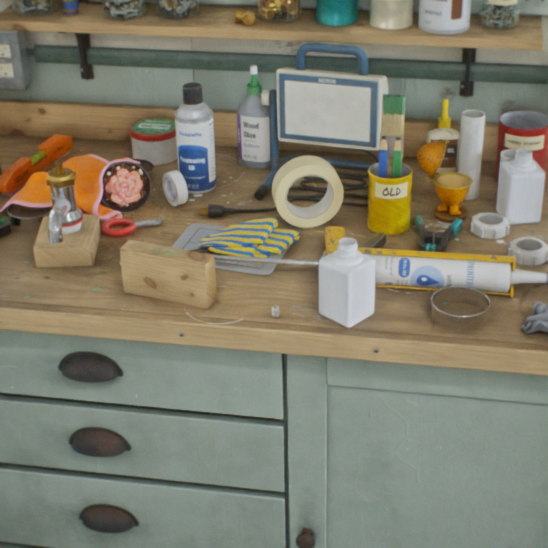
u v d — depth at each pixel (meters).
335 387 1.670
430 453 1.699
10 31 2.088
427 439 1.687
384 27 1.884
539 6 1.906
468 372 1.608
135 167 1.895
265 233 1.764
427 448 1.695
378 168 1.827
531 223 1.842
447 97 2.038
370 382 1.647
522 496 1.708
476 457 1.687
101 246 1.799
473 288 1.629
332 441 1.721
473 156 1.884
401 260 1.636
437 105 2.049
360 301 1.565
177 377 1.706
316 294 1.655
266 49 2.055
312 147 2.112
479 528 1.754
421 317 1.594
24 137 2.203
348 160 2.039
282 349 1.585
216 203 1.929
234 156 2.103
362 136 1.892
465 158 1.889
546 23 1.941
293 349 1.581
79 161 2.009
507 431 1.654
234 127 2.120
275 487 1.779
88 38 2.103
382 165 1.777
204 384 1.703
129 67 2.120
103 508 1.861
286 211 1.822
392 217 1.800
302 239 1.807
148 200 1.944
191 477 1.800
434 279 1.628
